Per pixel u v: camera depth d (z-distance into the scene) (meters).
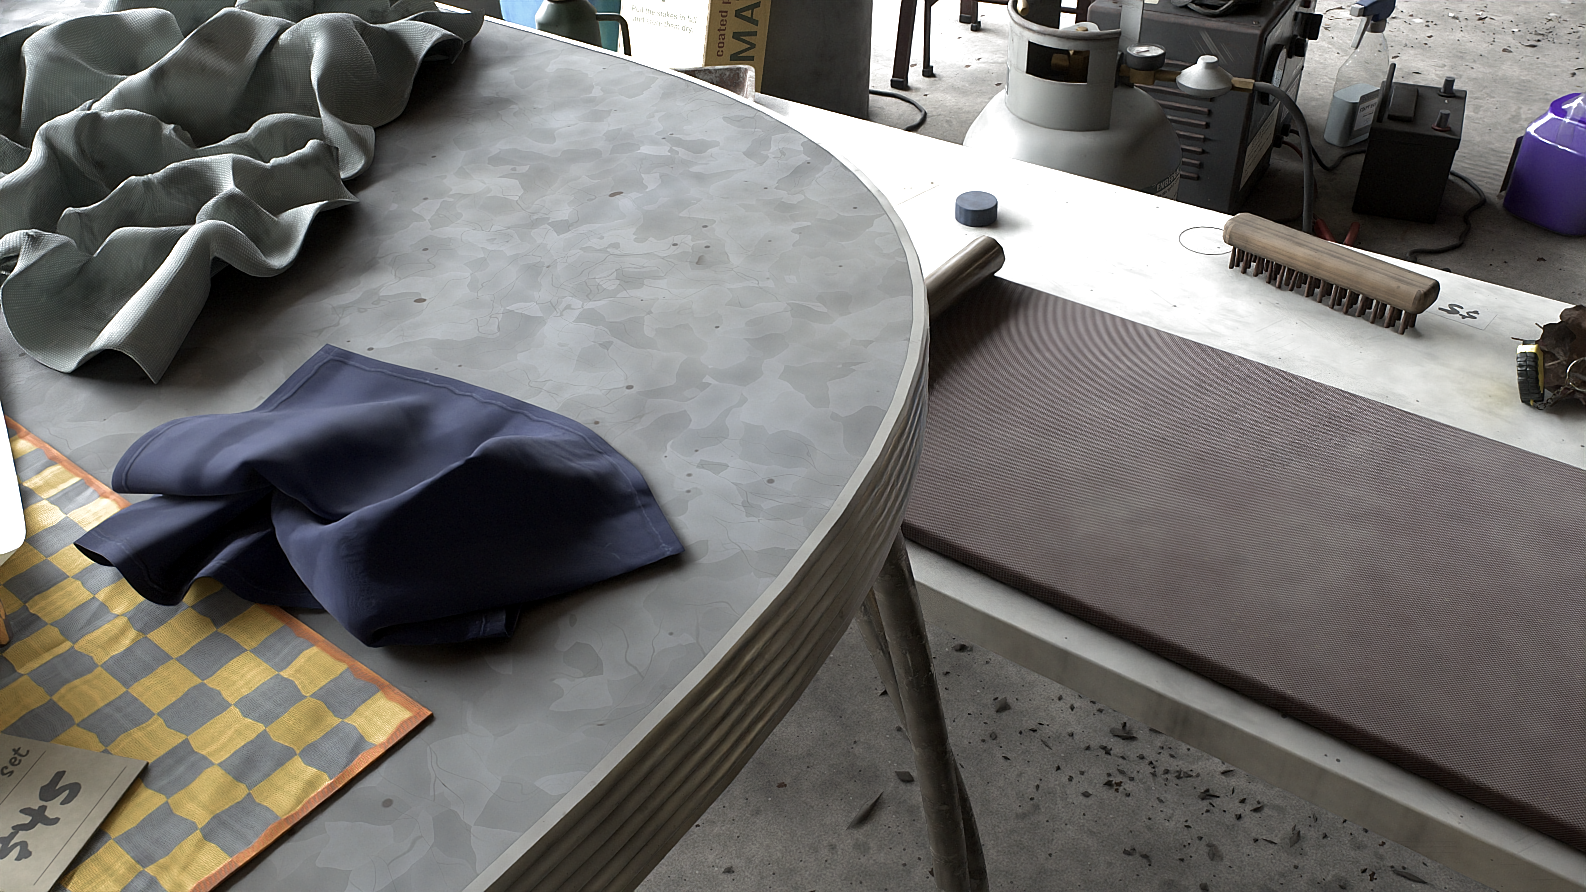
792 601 0.463
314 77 0.746
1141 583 0.866
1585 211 2.061
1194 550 0.889
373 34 0.817
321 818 0.389
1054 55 1.795
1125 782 1.304
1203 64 1.709
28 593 0.471
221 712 0.422
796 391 0.550
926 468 0.971
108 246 0.639
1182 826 1.261
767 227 0.663
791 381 0.556
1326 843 1.239
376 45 0.818
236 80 0.755
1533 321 1.115
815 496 0.496
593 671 0.431
